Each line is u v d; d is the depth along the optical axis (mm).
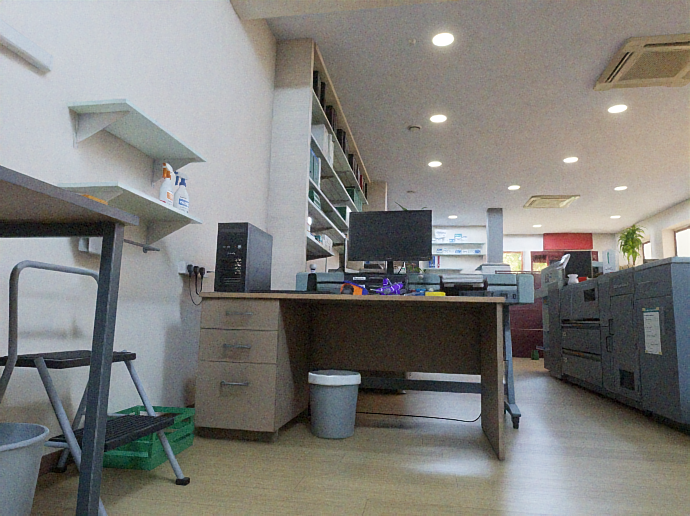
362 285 2663
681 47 4356
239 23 3613
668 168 7785
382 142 7006
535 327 8960
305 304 2868
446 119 6155
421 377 5223
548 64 4790
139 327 2358
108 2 2118
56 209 1177
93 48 2024
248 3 3452
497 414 2127
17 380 1649
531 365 7173
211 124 3147
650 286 3041
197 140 2954
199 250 2984
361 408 3270
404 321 2886
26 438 1203
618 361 3537
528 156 7418
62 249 1855
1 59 1583
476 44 4483
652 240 11096
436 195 9833
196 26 2935
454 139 6817
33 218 1297
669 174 8085
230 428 2303
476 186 9112
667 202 9875
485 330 2563
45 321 1772
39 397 1744
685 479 1893
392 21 4174
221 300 2407
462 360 2794
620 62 4707
